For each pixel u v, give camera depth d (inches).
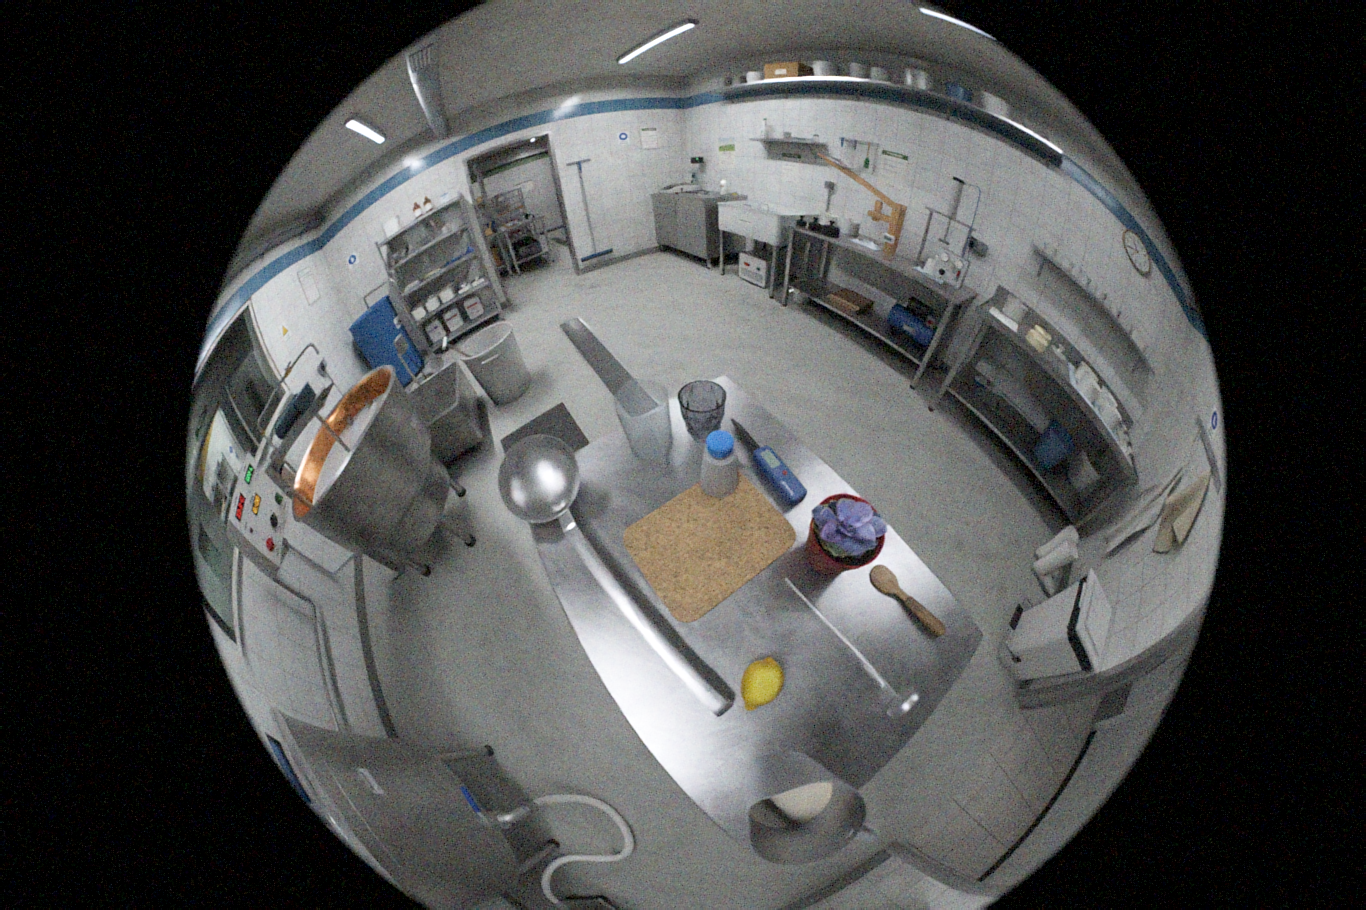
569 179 91.29
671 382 78.54
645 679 13.78
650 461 21.60
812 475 20.61
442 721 31.50
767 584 16.62
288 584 16.46
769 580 16.75
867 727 11.46
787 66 34.54
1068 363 38.51
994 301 52.13
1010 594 42.53
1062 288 31.72
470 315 103.52
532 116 54.36
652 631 13.83
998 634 38.48
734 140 83.98
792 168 78.14
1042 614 29.91
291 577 18.30
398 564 48.20
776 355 84.65
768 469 19.87
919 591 15.57
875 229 73.08
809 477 20.52
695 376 79.63
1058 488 45.32
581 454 22.14
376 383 35.45
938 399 68.22
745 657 14.39
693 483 20.50
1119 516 25.10
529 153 155.32
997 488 57.49
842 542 14.08
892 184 56.42
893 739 10.72
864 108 39.65
